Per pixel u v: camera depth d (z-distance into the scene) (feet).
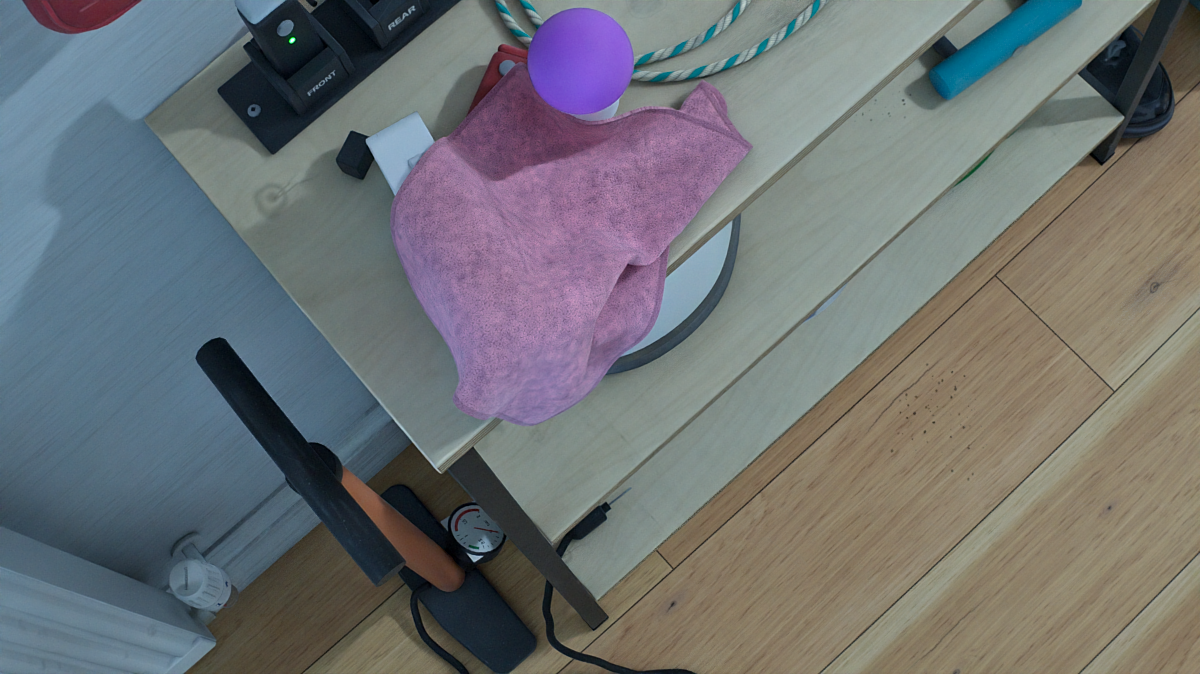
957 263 5.419
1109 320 5.753
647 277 2.949
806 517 5.656
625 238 2.949
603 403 4.183
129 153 3.388
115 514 4.692
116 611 4.424
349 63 3.116
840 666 5.469
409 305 2.997
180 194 3.657
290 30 2.947
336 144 3.129
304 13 2.963
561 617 5.646
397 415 2.928
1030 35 4.297
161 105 3.211
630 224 2.968
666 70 3.093
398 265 3.027
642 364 4.191
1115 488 5.549
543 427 4.182
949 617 5.477
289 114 3.142
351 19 3.197
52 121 3.113
